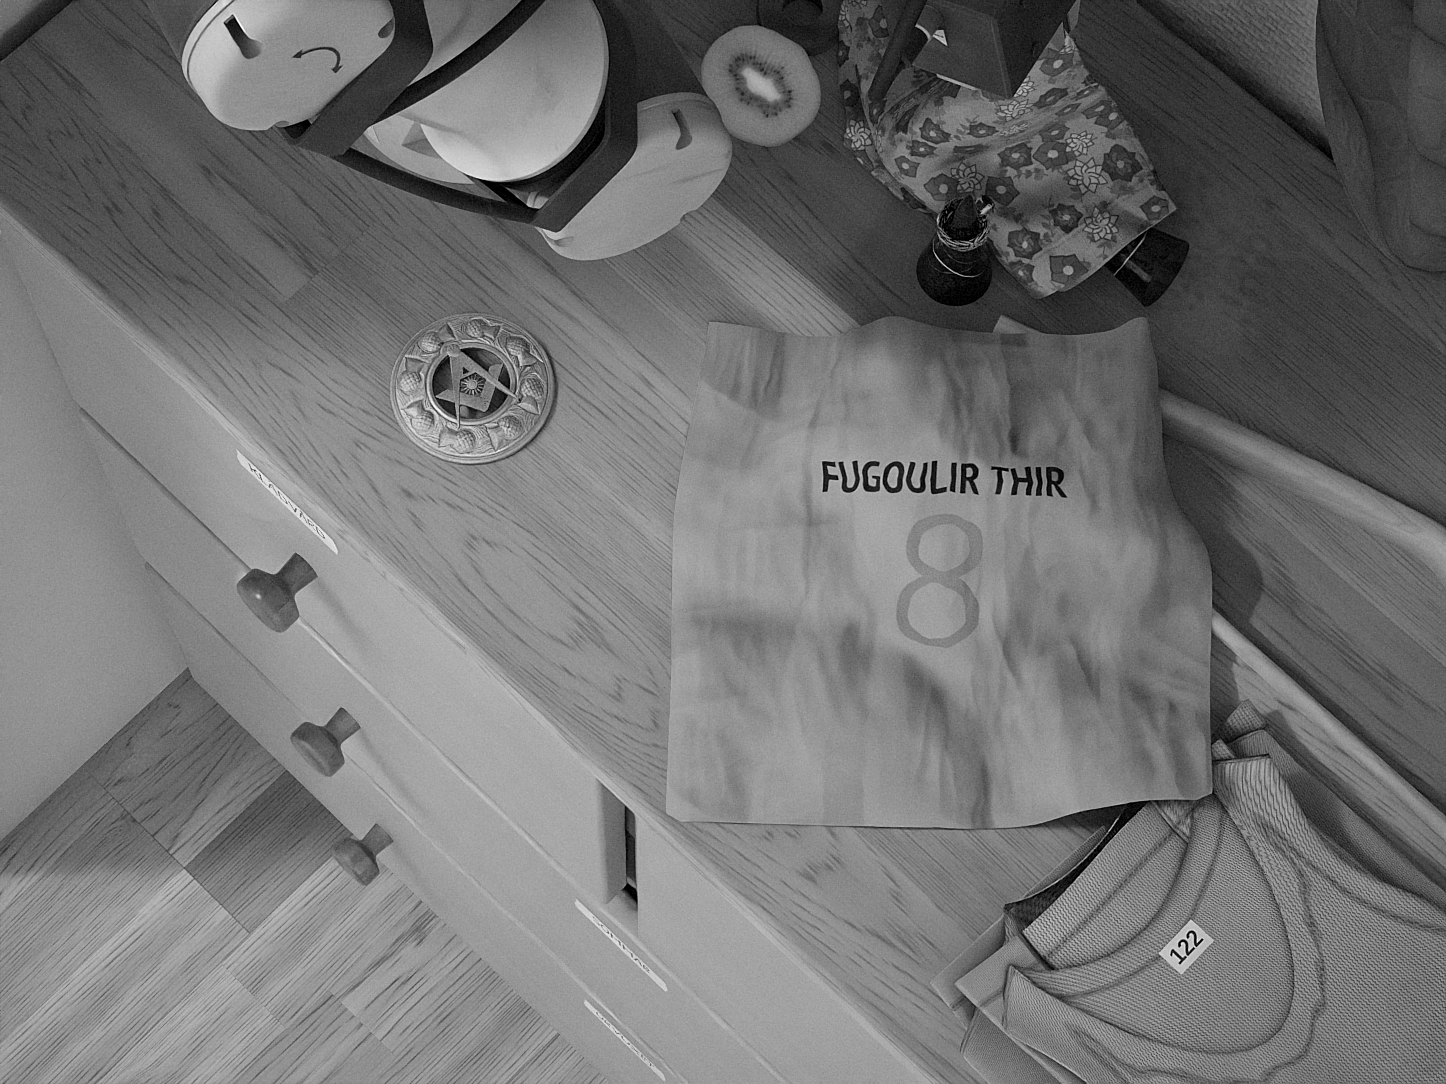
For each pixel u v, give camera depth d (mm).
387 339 1416
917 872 1329
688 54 1475
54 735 2150
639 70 1240
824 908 1323
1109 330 1426
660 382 1411
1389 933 1292
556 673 1359
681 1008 1642
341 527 1385
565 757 1401
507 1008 2174
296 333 1416
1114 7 1490
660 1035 1755
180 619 1981
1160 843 1310
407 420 1397
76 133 1452
